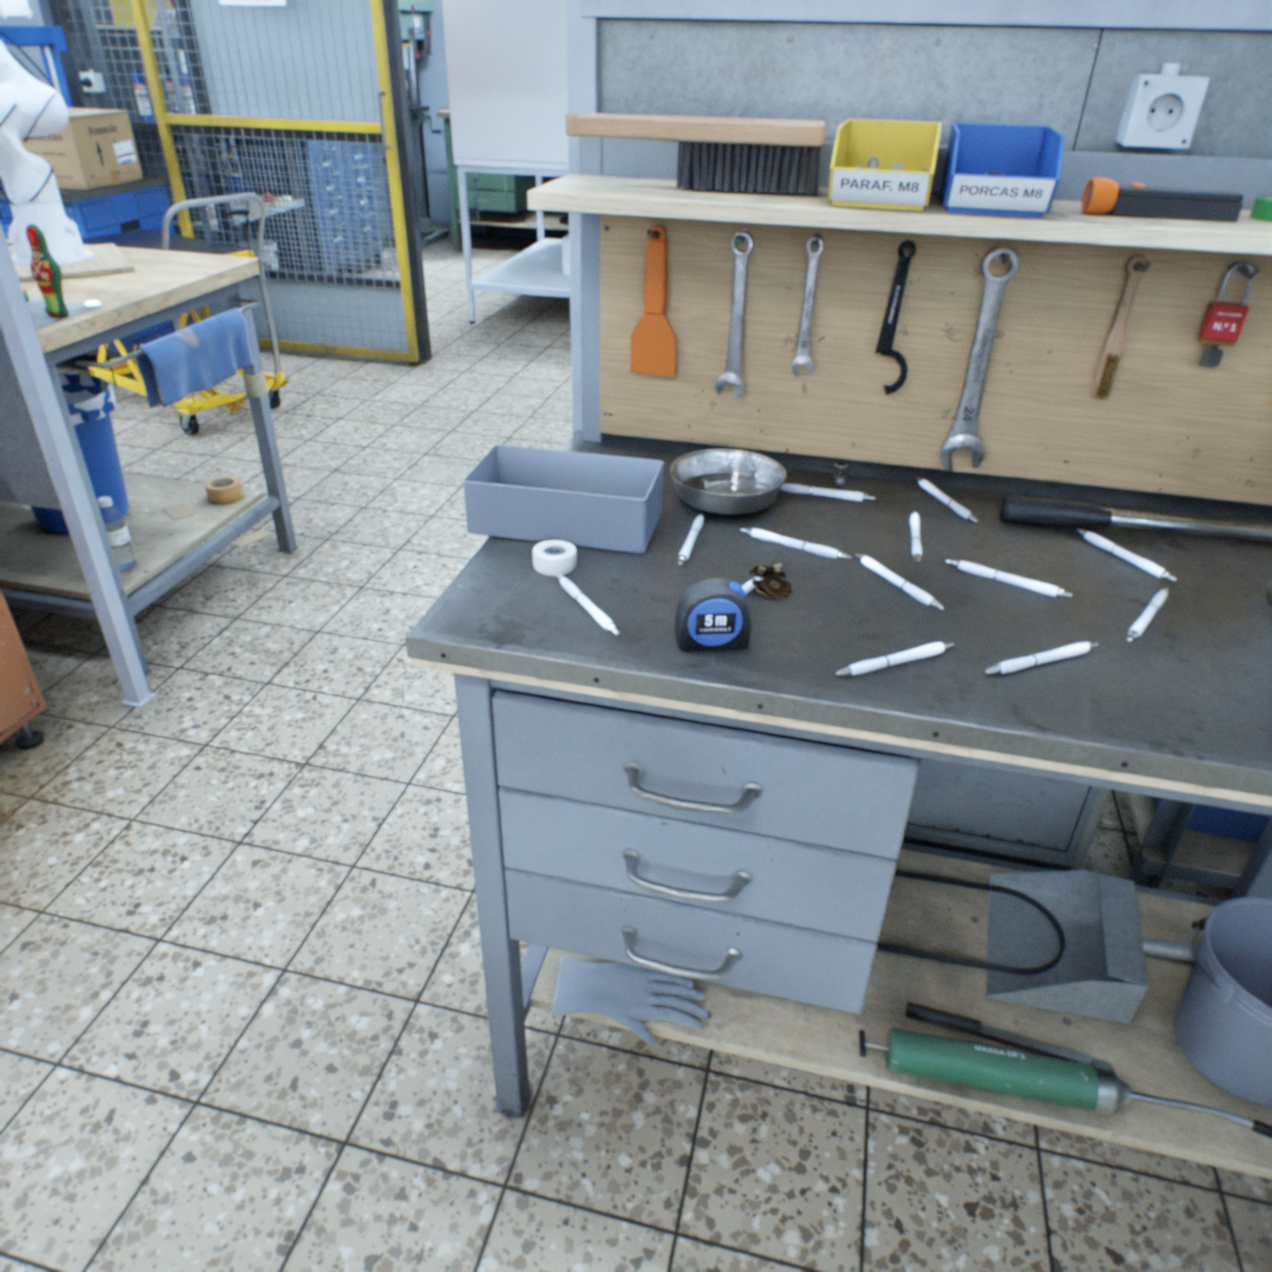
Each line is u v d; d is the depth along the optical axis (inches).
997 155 42.80
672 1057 60.12
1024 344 46.50
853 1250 50.79
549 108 179.25
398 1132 55.74
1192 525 45.65
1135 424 47.18
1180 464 47.65
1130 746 32.47
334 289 180.38
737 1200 52.85
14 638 79.68
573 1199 52.74
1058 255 44.15
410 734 86.92
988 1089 49.12
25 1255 49.86
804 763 37.51
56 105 88.77
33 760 82.95
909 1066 49.39
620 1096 57.87
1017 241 44.25
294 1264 49.73
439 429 152.30
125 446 143.90
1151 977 56.02
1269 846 57.82
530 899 45.85
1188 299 43.80
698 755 38.61
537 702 39.51
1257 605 40.73
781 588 40.65
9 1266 49.41
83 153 154.52
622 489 47.20
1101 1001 52.87
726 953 44.25
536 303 222.39
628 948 44.26
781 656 36.75
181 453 141.98
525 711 39.63
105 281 89.97
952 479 51.65
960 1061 49.01
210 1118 56.25
